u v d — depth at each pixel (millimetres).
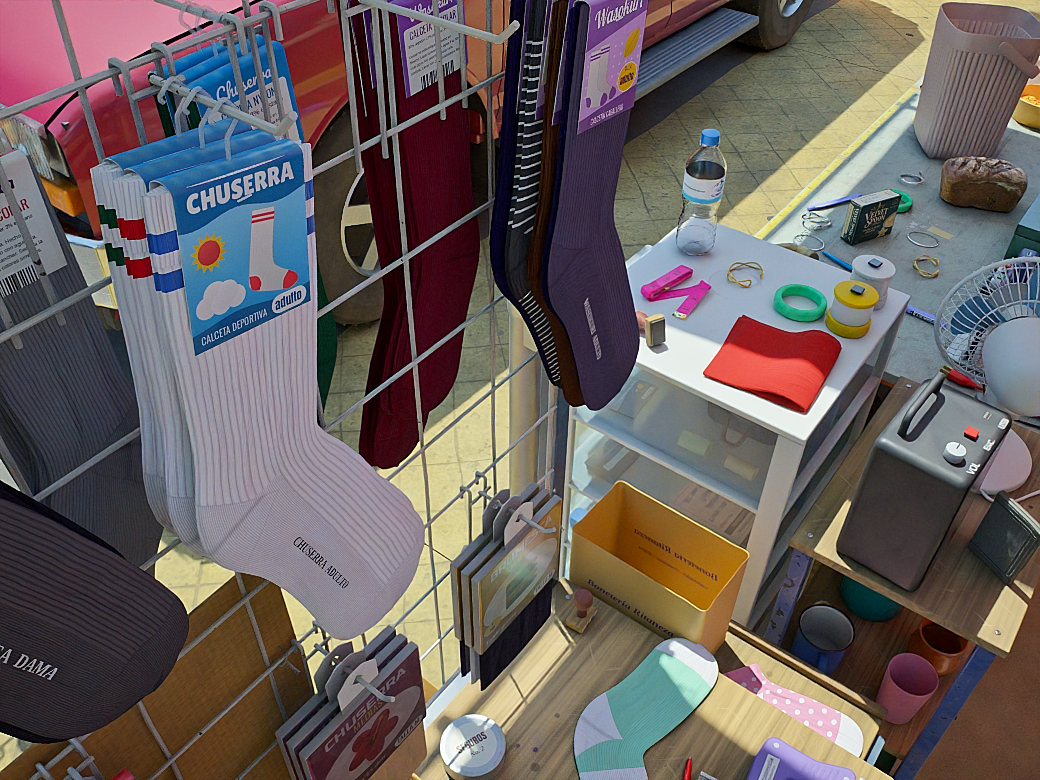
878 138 2166
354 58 629
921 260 1775
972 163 1867
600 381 850
